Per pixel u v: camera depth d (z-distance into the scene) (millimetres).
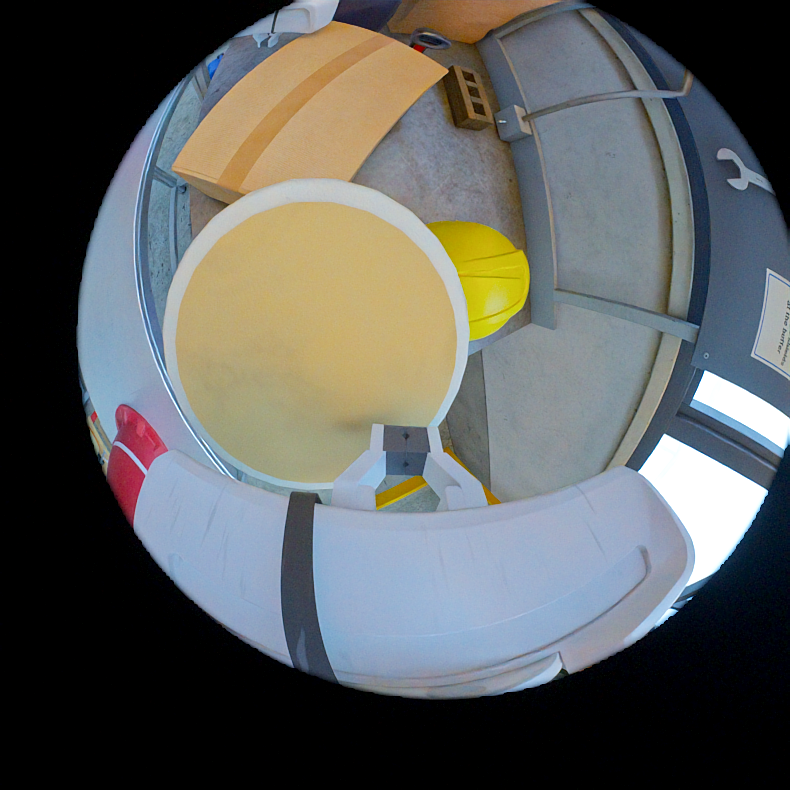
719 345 167
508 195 457
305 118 125
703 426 236
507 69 261
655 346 353
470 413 1359
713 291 163
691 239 192
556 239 500
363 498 56
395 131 291
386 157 304
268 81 71
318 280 74
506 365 885
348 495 56
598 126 249
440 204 384
